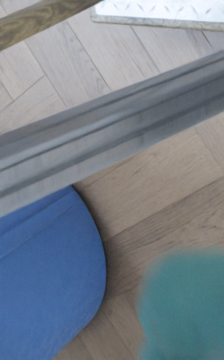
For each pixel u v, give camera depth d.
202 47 1.562
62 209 1.817
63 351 2.174
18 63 1.859
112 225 1.886
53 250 1.768
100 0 1.392
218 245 1.728
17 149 0.619
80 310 1.872
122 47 1.672
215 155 1.642
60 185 0.655
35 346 1.719
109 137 0.695
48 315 1.740
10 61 1.871
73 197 1.861
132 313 1.962
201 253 0.124
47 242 1.762
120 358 2.051
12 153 0.611
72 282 1.811
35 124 0.672
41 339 1.735
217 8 1.322
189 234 1.762
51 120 0.679
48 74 1.819
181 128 0.763
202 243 1.751
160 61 1.631
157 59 1.633
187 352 0.120
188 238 1.768
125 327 1.996
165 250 1.821
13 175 0.609
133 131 0.717
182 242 1.783
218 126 1.611
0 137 0.648
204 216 1.719
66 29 1.739
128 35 1.651
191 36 1.567
